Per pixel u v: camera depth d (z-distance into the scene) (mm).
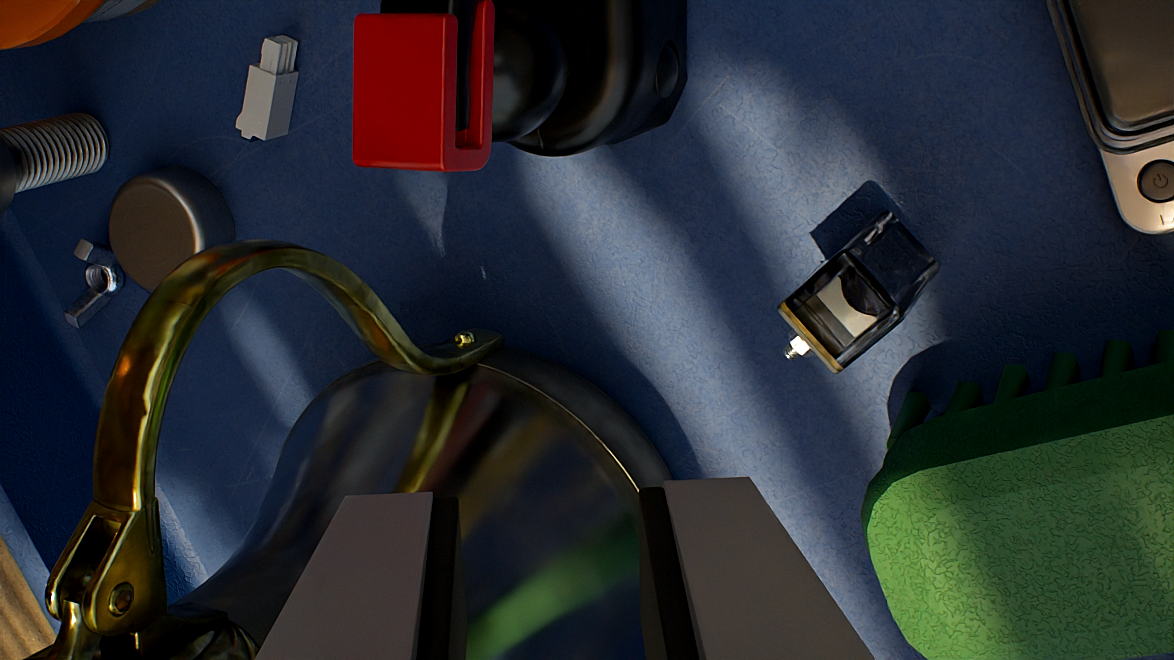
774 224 350
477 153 279
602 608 336
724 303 363
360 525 98
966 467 286
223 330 440
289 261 273
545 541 329
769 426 368
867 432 356
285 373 434
